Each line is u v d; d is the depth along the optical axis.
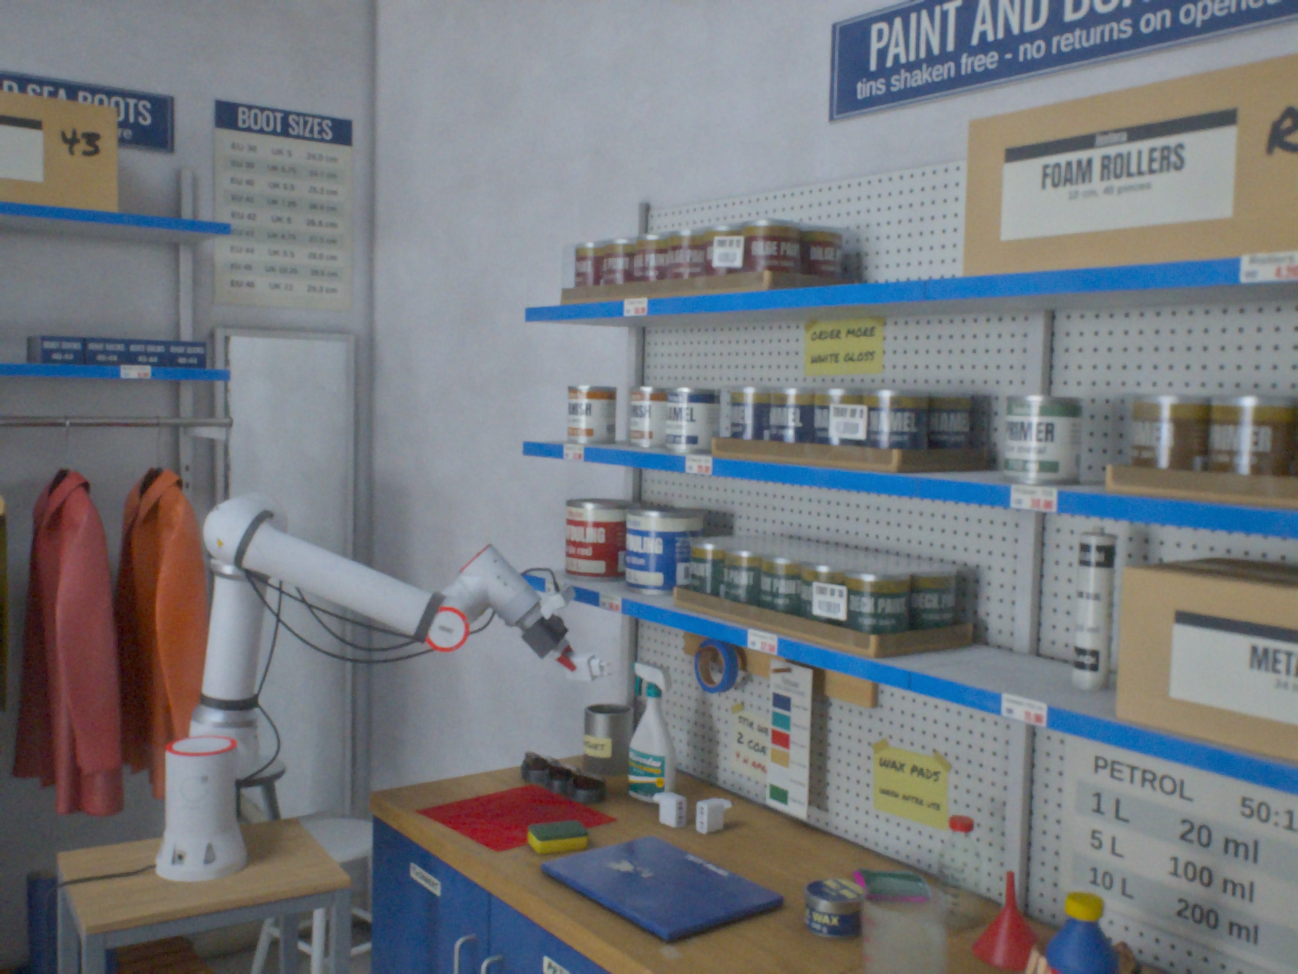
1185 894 1.810
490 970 2.185
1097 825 1.922
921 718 2.203
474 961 2.231
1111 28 1.880
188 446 3.646
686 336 2.707
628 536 2.517
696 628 2.249
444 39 3.564
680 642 2.746
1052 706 1.656
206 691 2.308
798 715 2.355
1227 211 1.473
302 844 2.333
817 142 2.386
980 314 2.083
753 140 2.530
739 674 2.591
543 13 3.146
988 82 2.061
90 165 3.157
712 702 2.663
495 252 3.361
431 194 3.648
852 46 2.301
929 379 2.173
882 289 1.878
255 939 3.891
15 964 3.502
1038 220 1.692
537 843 2.240
